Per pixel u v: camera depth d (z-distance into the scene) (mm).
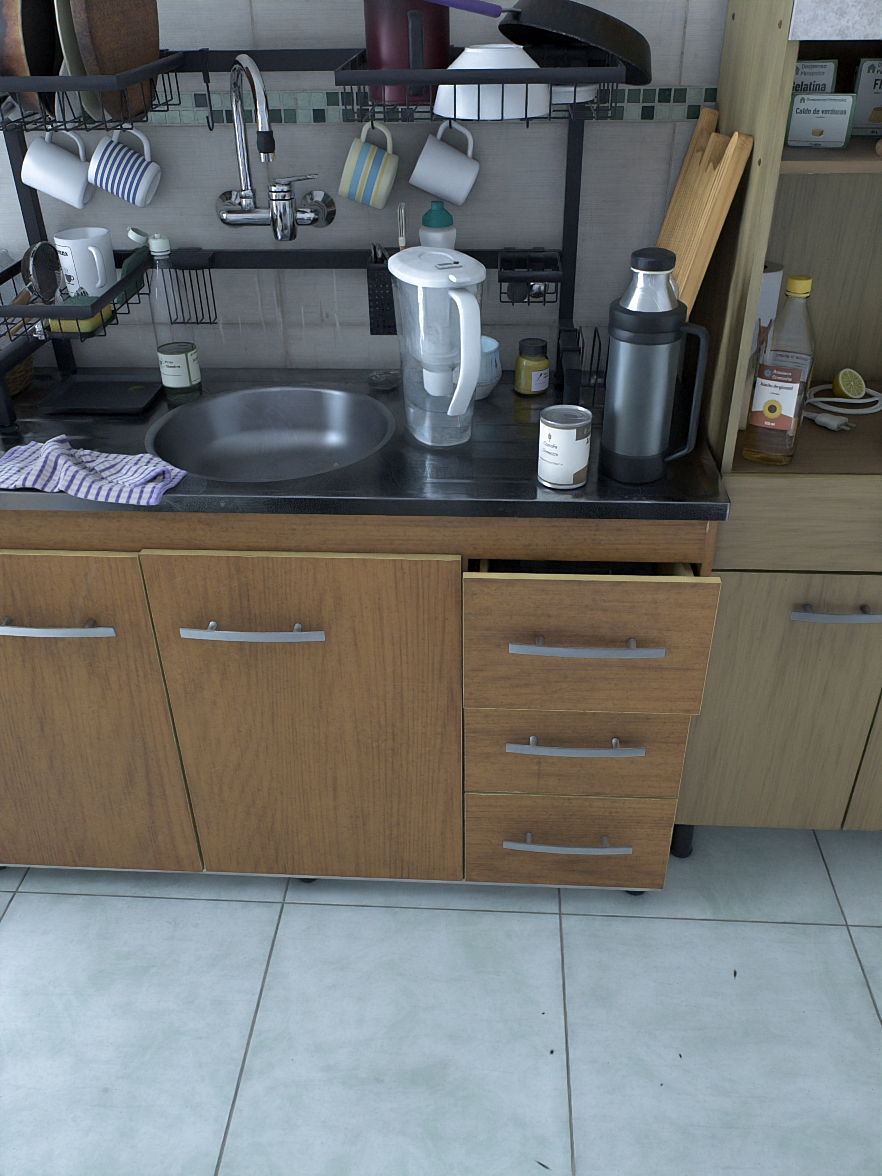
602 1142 1459
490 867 1771
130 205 1695
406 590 1459
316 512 1385
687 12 1490
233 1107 1514
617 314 1293
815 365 1757
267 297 1767
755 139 1290
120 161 1574
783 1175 1415
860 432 1568
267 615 1499
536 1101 1514
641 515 1355
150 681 1585
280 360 1829
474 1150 1452
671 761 1607
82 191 1600
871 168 1219
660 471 1403
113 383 1782
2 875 1915
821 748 1706
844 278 1672
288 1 1515
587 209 1652
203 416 1722
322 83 1573
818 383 1758
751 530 1485
